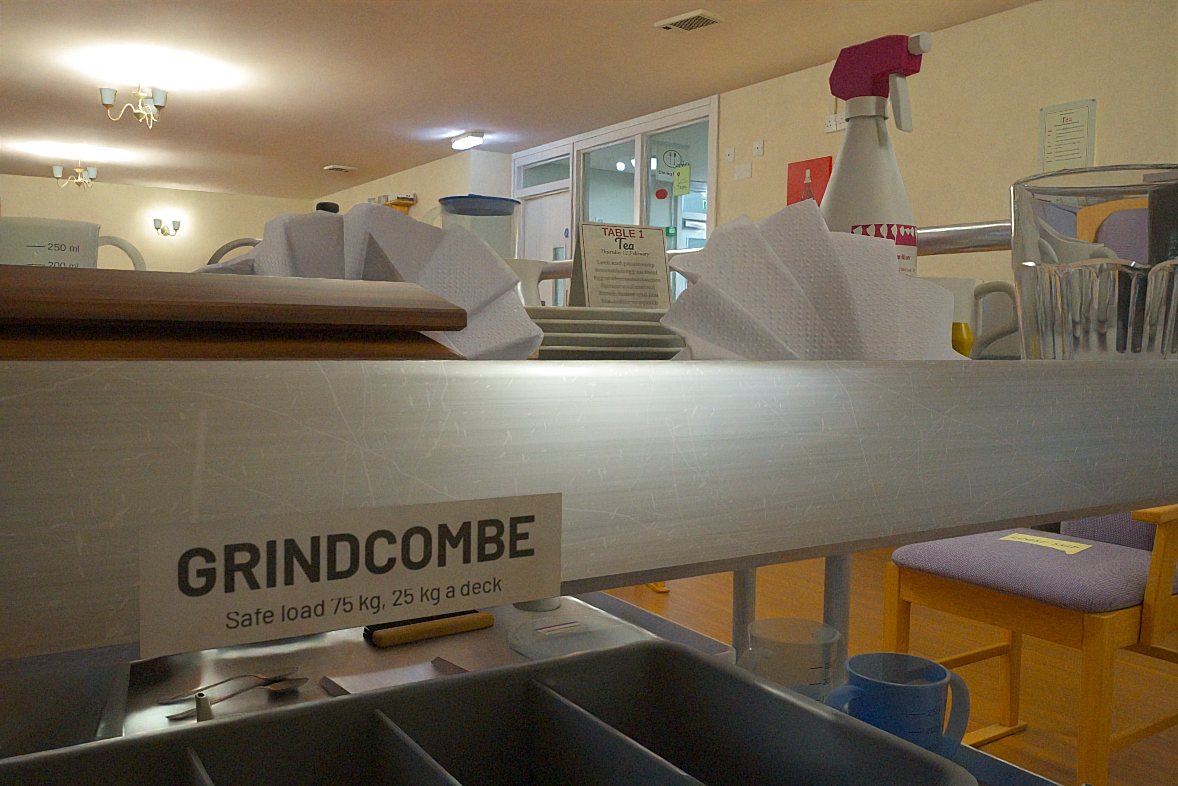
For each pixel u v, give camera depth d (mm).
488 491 172
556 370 179
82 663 142
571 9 4597
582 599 1310
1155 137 3954
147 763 612
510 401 173
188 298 159
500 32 4976
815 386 212
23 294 146
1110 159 4109
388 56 5459
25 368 134
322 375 155
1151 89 3964
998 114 4543
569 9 4598
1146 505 292
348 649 1101
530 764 752
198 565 146
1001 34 4523
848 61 843
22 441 133
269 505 152
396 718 699
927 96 4870
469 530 170
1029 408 254
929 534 238
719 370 199
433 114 6929
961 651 2815
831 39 4989
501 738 742
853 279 314
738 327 271
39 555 135
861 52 831
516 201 1283
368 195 10275
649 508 191
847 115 841
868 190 819
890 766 625
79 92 6462
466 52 5350
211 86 6230
